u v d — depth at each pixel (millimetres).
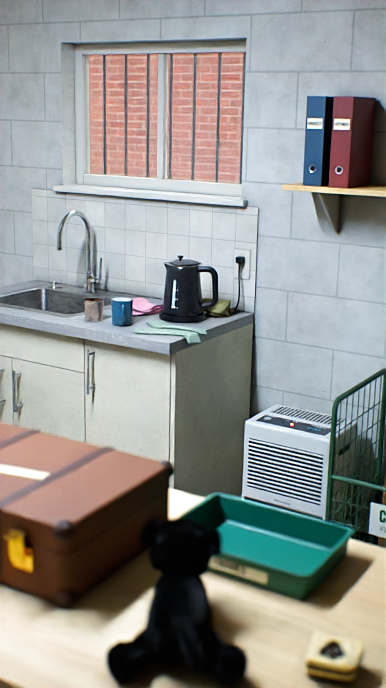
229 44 3495
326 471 3174
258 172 3445
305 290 3440
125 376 3261
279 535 1792
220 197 3567
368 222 3250
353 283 3329
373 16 3091
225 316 3488
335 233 3327
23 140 4038
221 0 3382
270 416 3365
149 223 3754
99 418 3369
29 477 1682
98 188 3855
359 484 2918
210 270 3378
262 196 3457
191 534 1469
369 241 3263
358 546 1764
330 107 3053
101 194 3823
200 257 3653
